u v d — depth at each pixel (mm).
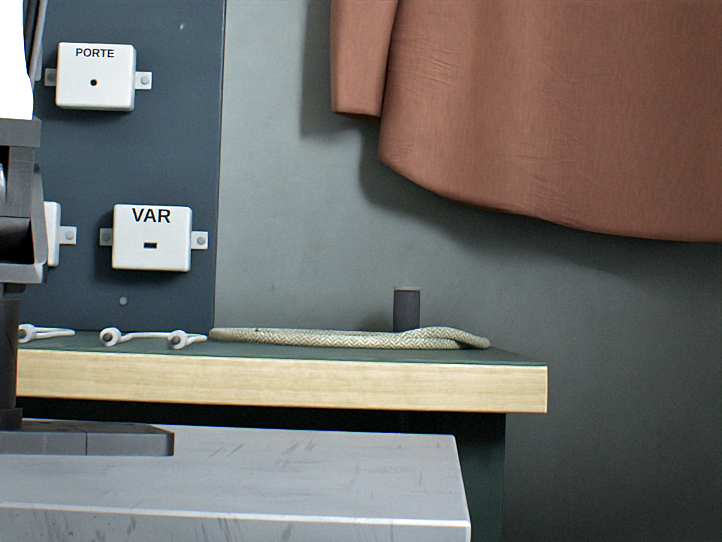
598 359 1781
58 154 1525
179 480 742
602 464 1768
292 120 1800
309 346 1307
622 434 1773
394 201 1794
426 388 1117
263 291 1778
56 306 1509
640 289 1791
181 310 1513
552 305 1786
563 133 1735
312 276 1782
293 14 1813
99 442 836
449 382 1118
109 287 1513
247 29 1810
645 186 1728
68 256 1515
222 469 796
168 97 1534
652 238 1780
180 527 638
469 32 1756
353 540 636
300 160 1795
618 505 1764
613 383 1779
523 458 1767
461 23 1757
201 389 1112
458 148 1744
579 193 1737
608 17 1755
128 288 1513
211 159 1529
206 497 685
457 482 772
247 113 1799
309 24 1812
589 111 1746
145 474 760
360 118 1793
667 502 1766
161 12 1543
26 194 862
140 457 836
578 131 1743
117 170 1525
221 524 638
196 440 944
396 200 1794
